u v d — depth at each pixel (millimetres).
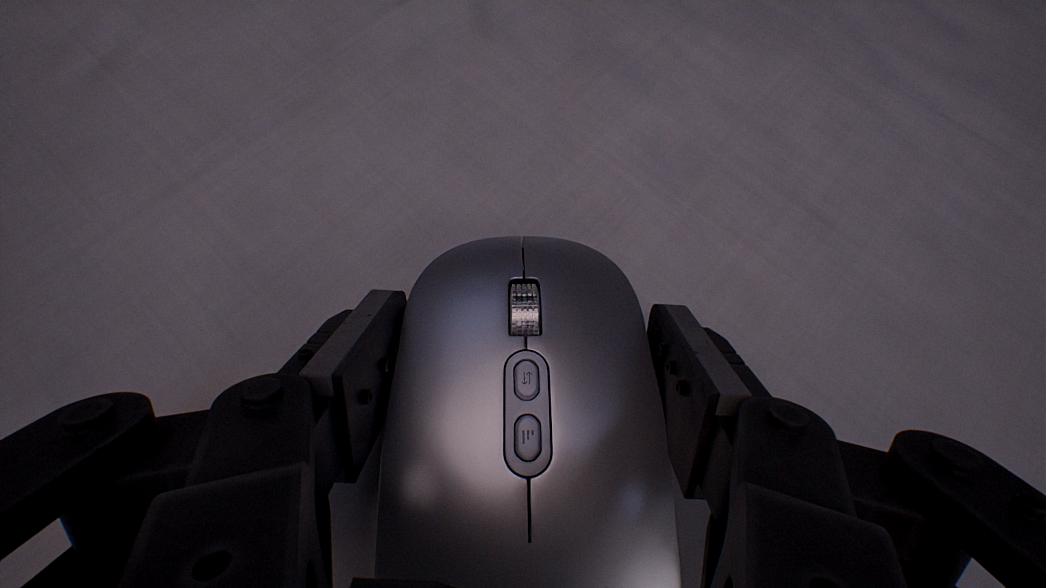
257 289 120
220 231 126
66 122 138
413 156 138
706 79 156
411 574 79
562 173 138
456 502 81
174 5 159
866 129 150
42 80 144
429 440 86
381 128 142
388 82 149
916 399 116
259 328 116
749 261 129
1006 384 118
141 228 125
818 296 126
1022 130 153
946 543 56
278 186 132
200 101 143
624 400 91
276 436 55
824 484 53
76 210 127
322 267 123
